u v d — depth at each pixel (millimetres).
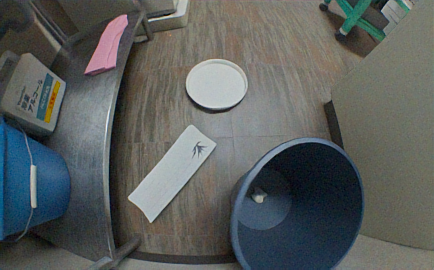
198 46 586
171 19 559
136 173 461
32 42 244
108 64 353
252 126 503
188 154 463
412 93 152
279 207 437
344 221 218
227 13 656
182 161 461
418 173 144
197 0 694
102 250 246
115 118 505
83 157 298
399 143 208
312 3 763
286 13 684
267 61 573
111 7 439
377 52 228
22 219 109
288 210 434
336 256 178
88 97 338
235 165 473
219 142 489
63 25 388
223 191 454
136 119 504
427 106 115
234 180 462
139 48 589
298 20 671
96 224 262
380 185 264
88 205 271
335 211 254
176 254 401
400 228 163
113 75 353
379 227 235
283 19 662
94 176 289
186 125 501
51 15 282
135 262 320
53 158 242
